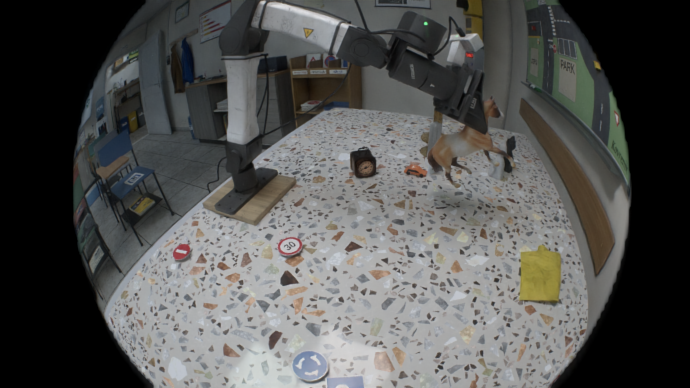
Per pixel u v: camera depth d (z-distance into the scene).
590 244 0.471
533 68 1.132
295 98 2.411
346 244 0.501
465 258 0.451
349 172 0.732
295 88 2.369
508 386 0.217
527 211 0.551
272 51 2.500
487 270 0.420
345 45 0.362
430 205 0.594
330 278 0.433
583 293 0.306
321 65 2.357
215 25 2.496
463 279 0.411
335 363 0.300
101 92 2.308
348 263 0.461
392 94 2.339
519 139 0.949
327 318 0.365
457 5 1.416
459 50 0.366
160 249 0.473
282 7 0.352
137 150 3.355
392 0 1.817
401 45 0.355
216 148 2.953
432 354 0.301
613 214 0.356
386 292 0.404
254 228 0.544
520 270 0.406
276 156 0.838
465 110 0.384
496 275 0.407
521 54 1.392
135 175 1.517
